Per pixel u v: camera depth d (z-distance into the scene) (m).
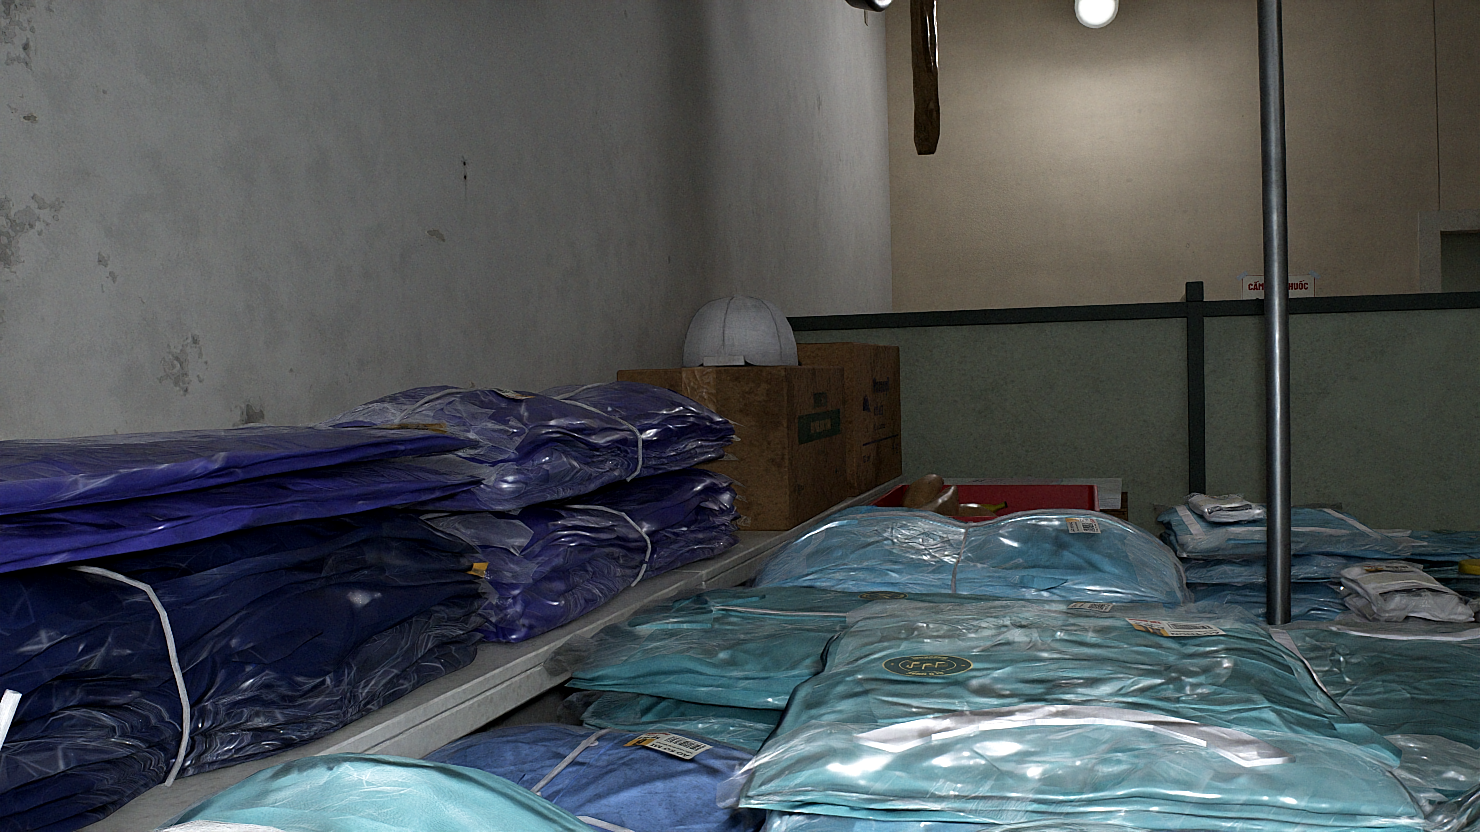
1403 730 0.702
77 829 0.525
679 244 2.038
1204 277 3.549
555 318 1.594
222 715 0.618
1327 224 3.434
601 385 1.330
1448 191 3.327
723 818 0.608
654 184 1.933
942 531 1.199
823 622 0.911
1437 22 3.316
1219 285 3.536
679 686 0.829
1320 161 3.432
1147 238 3.597
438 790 0.278
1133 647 0.584
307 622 0.670
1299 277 3.463
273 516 0.643
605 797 0.610
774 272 2.580
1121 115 3.606
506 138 1.473
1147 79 3.577
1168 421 2.288
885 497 1.860
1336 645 0.924
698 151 2.134
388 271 1.233
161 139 0.937
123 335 0.900
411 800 0.268
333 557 0.714
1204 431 2.250
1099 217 3.639
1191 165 3.548
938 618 0.661
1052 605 0.949
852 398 1.979
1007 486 1.981
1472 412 2.117
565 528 0.997
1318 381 2.199
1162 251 3.584
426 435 0.789
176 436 0.743
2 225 0.798
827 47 3.071
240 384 1.022
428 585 0.796
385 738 0.719
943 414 2.426
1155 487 2.300
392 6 1.242
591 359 1.699
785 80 2.686
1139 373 2.302
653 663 0.831
